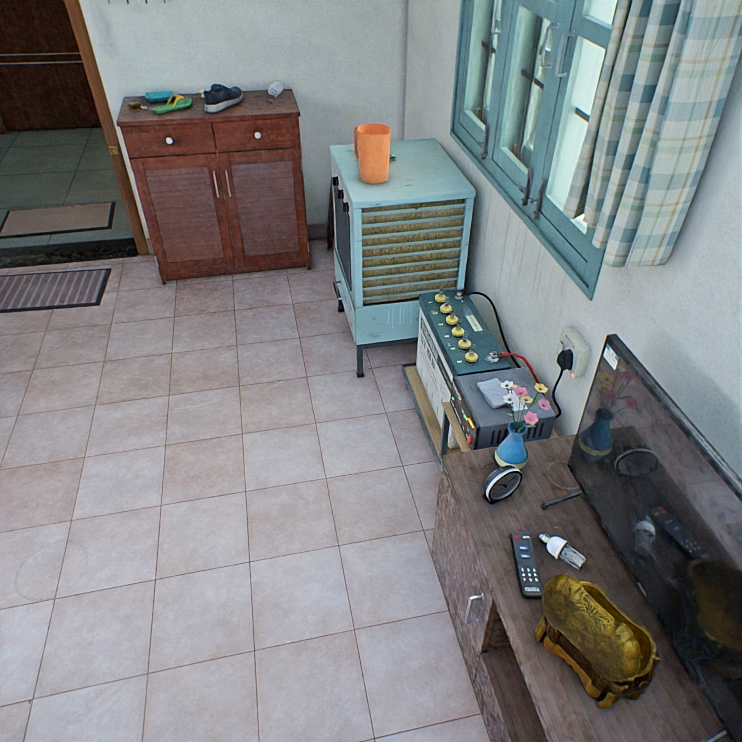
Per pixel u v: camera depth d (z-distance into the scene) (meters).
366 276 2.502
